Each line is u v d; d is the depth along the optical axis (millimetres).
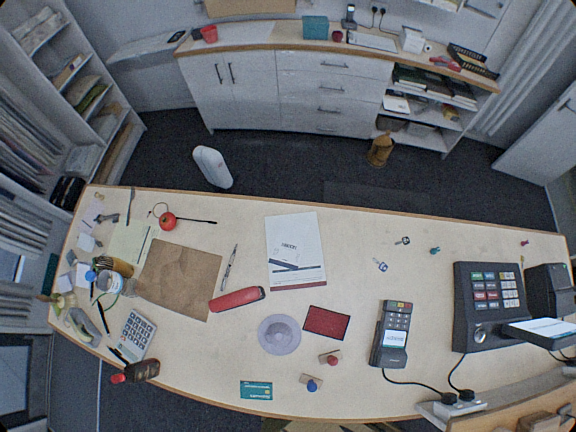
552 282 407
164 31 1331
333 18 1213
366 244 623
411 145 1756
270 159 1852
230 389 483
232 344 533
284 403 467
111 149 1845
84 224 681
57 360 1184
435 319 527
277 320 553
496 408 272
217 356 519
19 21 620
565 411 198
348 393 470
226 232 652
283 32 1159
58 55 1069
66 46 1019
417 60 1034
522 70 928
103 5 996
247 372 503
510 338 406
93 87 1325
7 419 581
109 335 524
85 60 1102
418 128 1657
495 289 495
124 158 1847
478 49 1083
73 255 619
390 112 1513
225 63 1257
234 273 606
